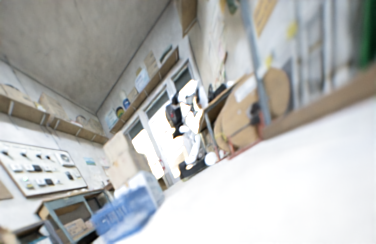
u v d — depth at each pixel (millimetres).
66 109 2638
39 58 2058
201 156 3199
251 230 188
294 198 195
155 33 2609
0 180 1339
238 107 1030
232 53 1442
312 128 485
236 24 1236
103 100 3436
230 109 1050
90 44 2267
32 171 1616
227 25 1356
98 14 2005
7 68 1823
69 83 2617
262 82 766
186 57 2594
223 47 1556
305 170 248
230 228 222
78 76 2599
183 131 1864
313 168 238
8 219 1300
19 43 1814
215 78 2042
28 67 2076
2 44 1740
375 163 165
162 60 2613
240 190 350
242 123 1059
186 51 2560
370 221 112
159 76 2749
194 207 461
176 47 2377
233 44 1374
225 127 1106
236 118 1060
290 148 424
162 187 3835
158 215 737
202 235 255
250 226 197
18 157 1530
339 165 202
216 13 1452
